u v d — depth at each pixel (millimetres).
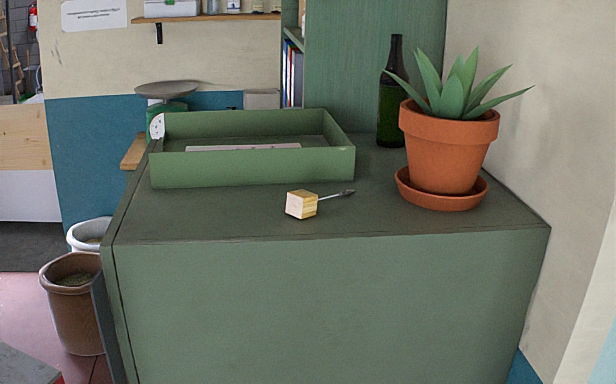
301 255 661
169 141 1000
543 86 709
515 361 801
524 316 764
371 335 733
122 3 2270
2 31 7154
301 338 718
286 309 694
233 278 662
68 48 2317
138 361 701
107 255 627
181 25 2360
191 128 1006
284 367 738
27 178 3159
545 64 697
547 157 712
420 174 750
